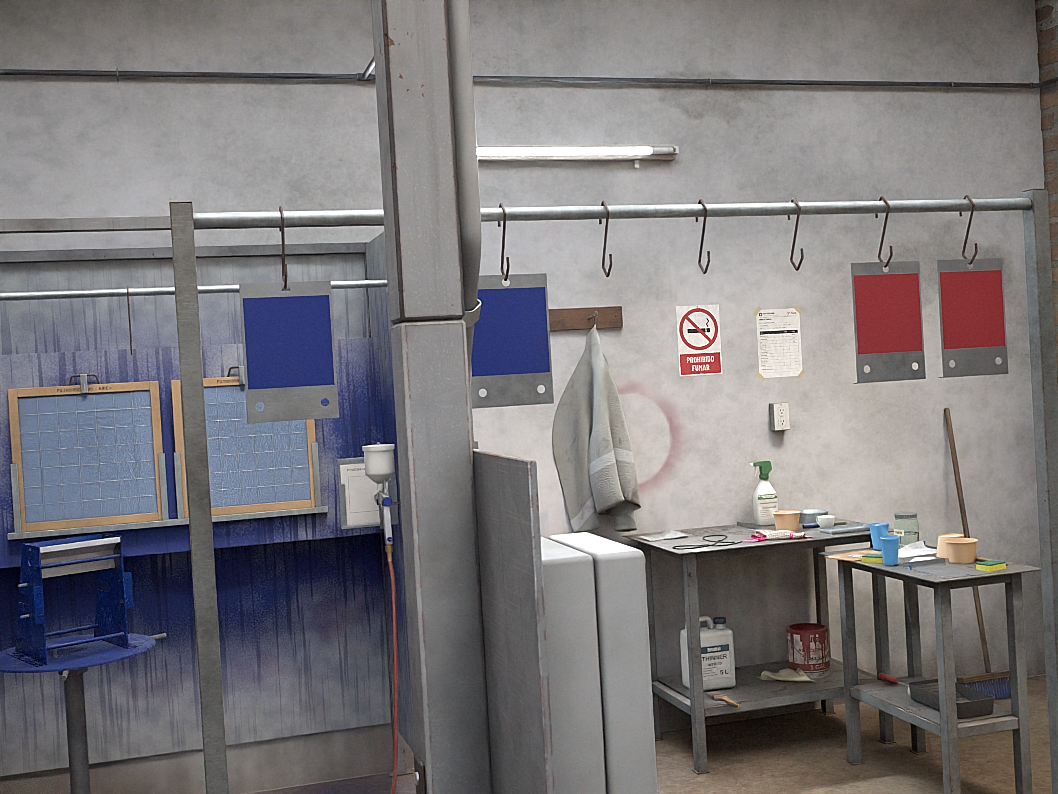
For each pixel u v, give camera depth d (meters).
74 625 4.536
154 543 4.418
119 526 4.352
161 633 4.623
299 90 4.782
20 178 4.495
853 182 5.474
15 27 4.491
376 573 4.855
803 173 5.404
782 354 5.373
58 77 4.532
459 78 0.943
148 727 4.610
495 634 0.901
